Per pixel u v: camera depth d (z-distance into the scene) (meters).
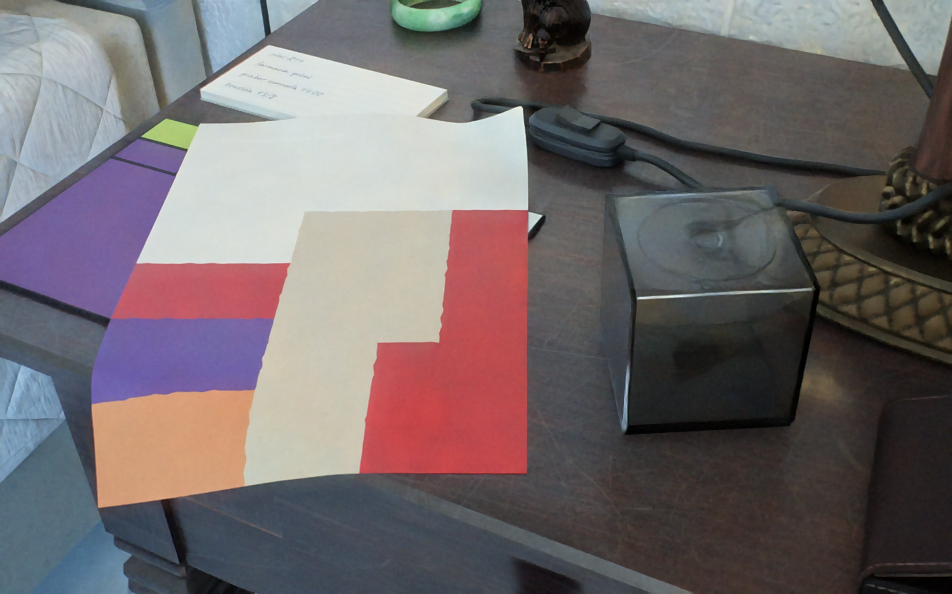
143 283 0.604
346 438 0.511
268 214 0.650
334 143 0.706
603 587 0.459
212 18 1.093
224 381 0.542
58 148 0.919
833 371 0.536
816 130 0.708
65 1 1.058
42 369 0.575
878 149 0.688
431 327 0.566
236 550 0.697
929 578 0.427
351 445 0.508
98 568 1.174
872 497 0.460
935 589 0.424
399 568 0.589
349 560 0.608
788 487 0.481
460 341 0.558
